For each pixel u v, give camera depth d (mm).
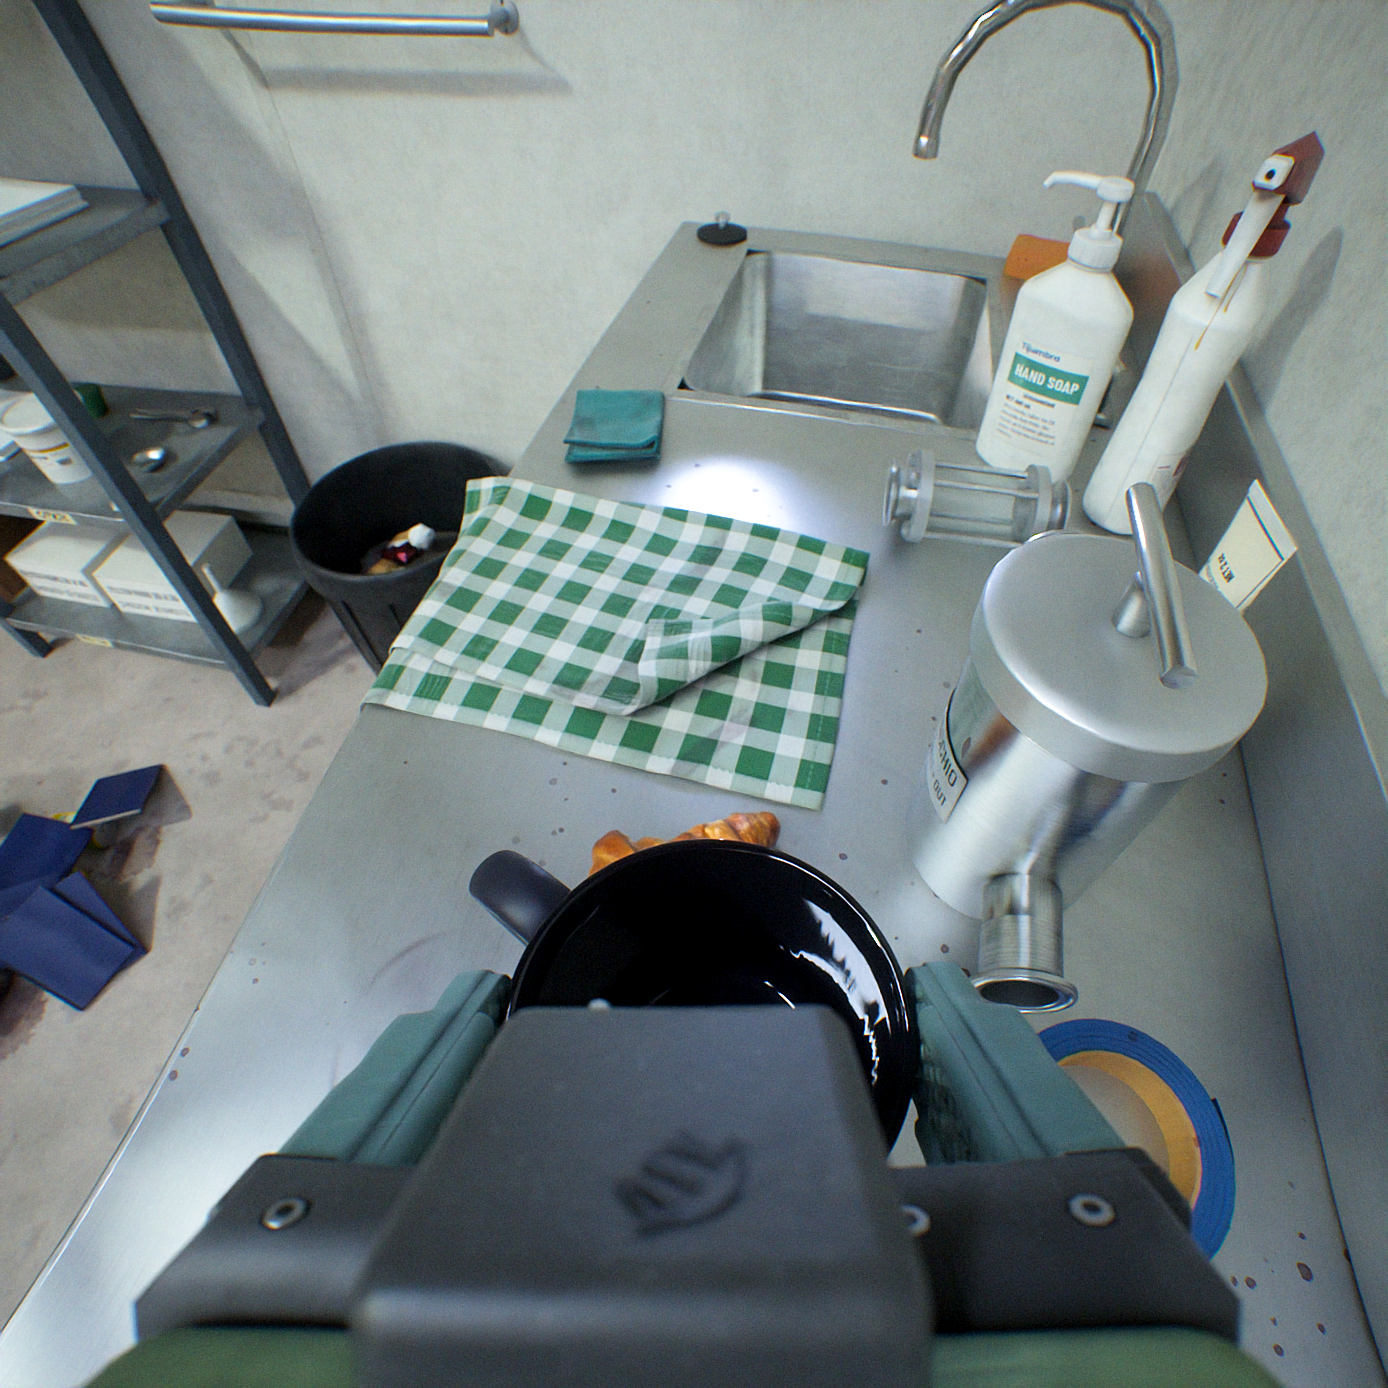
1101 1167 73
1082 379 544
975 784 334
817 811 443
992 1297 58
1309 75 545
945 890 399
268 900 408
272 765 1529
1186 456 544
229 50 958
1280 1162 327
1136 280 796
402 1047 122
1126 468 548
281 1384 52
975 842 355
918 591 549
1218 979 379
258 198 1114
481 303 1192
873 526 592
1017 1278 60
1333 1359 286
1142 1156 86
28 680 1671
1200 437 591
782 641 519
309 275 1206
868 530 589
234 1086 349
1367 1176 302
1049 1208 68
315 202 1102
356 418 1438
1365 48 487
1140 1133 336
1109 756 265
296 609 1796
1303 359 490
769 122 900
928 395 1009
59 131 1097
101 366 1459
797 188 957
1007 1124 98
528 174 1013
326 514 1379
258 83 981
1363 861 338
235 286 1249
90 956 1230
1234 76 671
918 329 944
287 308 1266
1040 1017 371
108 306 1336
